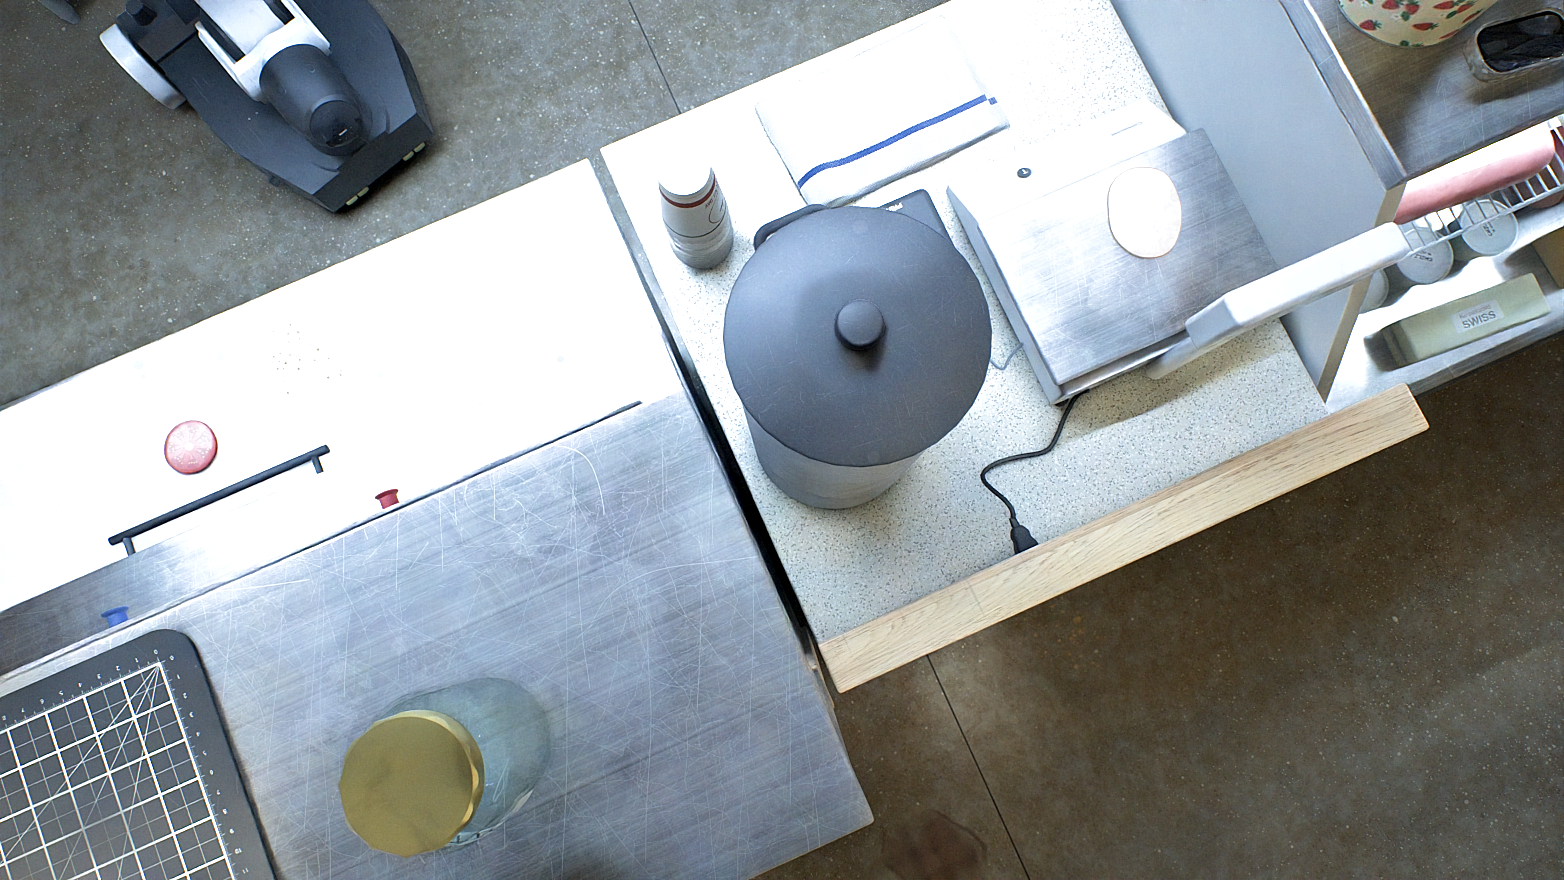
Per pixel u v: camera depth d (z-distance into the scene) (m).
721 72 2.351
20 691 0.611
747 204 1.352
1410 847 2.085
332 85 2.000
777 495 1.296
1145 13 1.337
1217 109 1.274
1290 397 1.304
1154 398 1.306
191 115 2.357
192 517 1.306
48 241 2.319
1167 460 1.294
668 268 1.341
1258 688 2.135
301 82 1.979
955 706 2.139
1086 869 2.089
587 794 0.600
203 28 2.022
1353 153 1.077
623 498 0.625
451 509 0.626
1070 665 2.148
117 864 0.596
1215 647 2.148
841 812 0.597
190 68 2.191
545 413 1.224
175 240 2.314
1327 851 2.087
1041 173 1.279
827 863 2.099
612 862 0.595
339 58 2.188
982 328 0.804
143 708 0.609
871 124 1.354
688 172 1.124
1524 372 2.221
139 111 2.361
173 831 0.598
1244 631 2.152
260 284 2.296
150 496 1.311
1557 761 2.105
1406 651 2.141
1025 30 1.381
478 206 1.374
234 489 1.253
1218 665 2.143
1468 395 2.216
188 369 1.334
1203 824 2.098
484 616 0.616
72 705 0.610
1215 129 1.296
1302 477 1.121
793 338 0.796
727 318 0.809
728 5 2.375
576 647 0.613
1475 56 1.022
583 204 1.358
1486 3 0.968
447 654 0.613
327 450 1.259
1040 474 1.295
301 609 0.619
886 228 0.815
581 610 0.616
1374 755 2.112
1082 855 2.093
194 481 1.313
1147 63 1.382
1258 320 0.896
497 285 1.344
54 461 1.320
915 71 1.366
